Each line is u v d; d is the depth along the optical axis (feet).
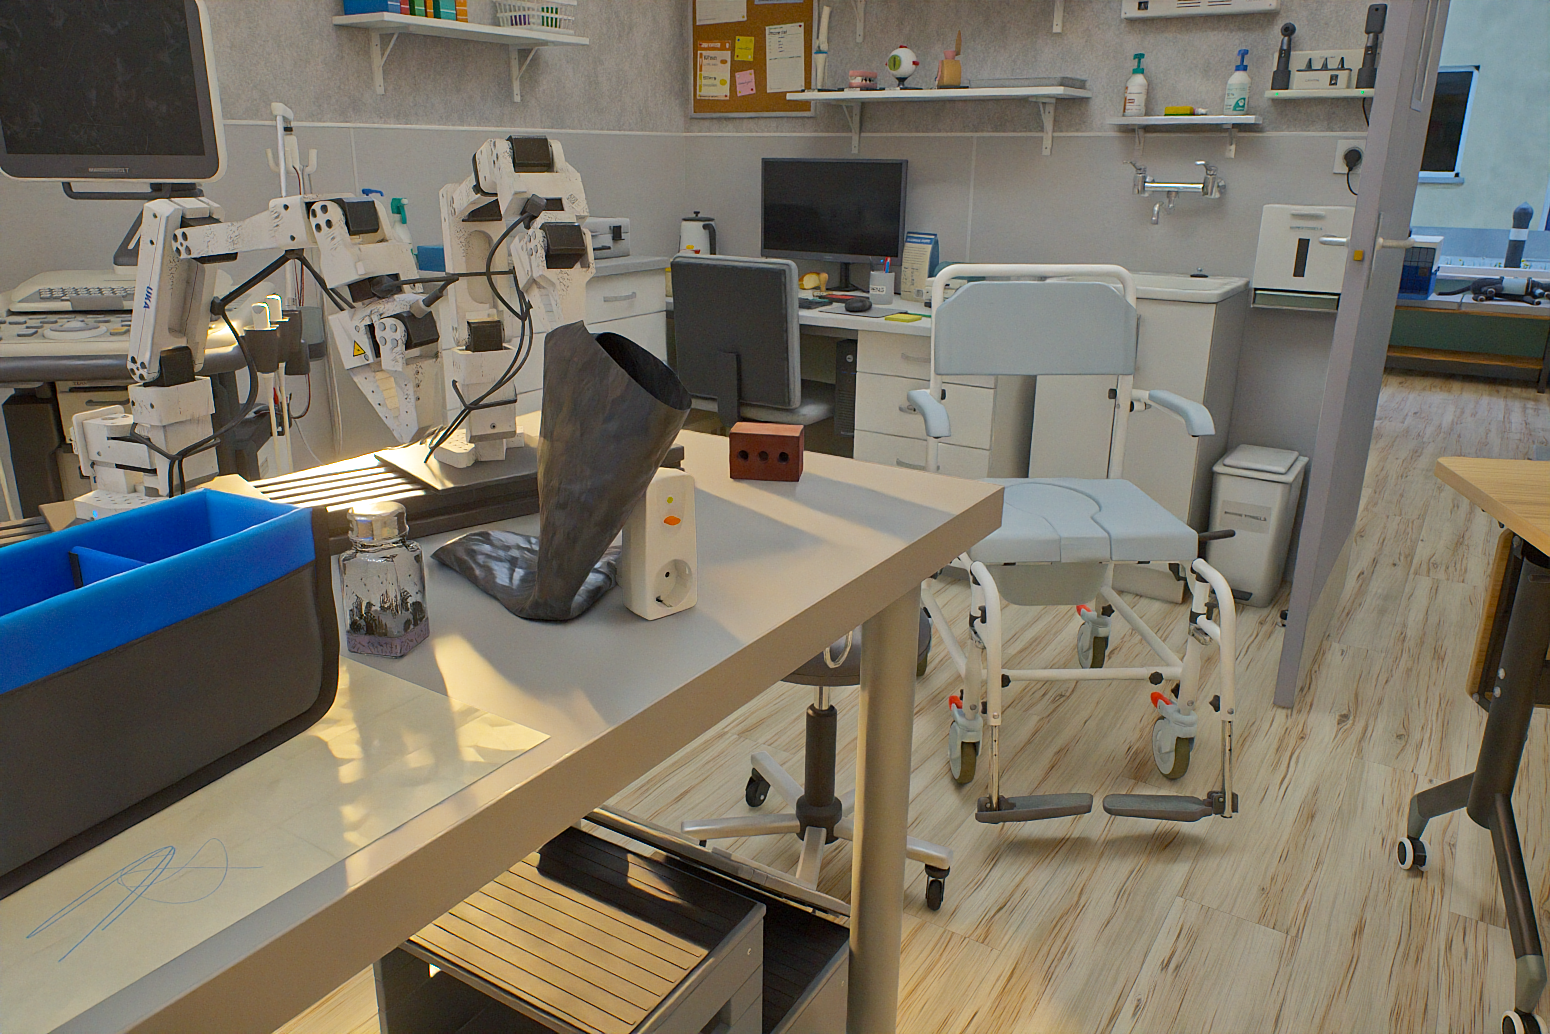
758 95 12.548
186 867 1.782
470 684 2.401
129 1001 1.503
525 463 3.528
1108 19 10.363
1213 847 6.570
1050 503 7.463
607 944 3.793
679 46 12.930
